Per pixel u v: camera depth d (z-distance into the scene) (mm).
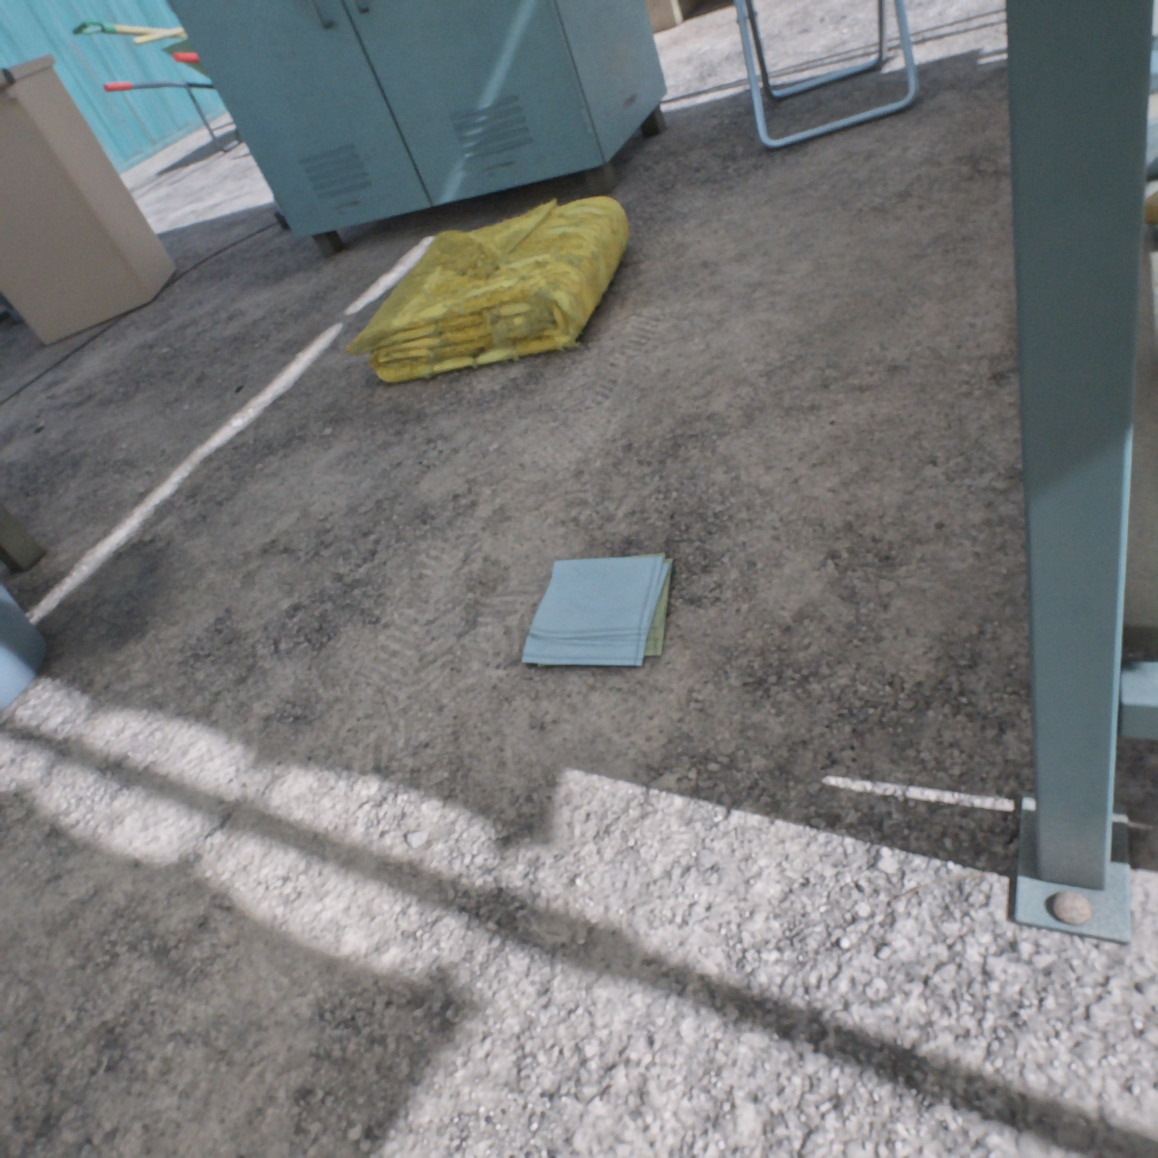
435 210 2433
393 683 975
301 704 1003
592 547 1038
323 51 2001
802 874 652
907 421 1014
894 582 836
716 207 1726
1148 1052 503
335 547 1242
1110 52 274
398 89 1996
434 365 1564
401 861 787
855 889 630
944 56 1942
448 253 1644
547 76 1850
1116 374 341
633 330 1438
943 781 669
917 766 686
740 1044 580
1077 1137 486
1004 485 883
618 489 1110
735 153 1930
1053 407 359
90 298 2729
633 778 769
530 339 1490
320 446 1516
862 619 815
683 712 805
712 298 1428
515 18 1794
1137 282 316
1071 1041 520
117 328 2664
